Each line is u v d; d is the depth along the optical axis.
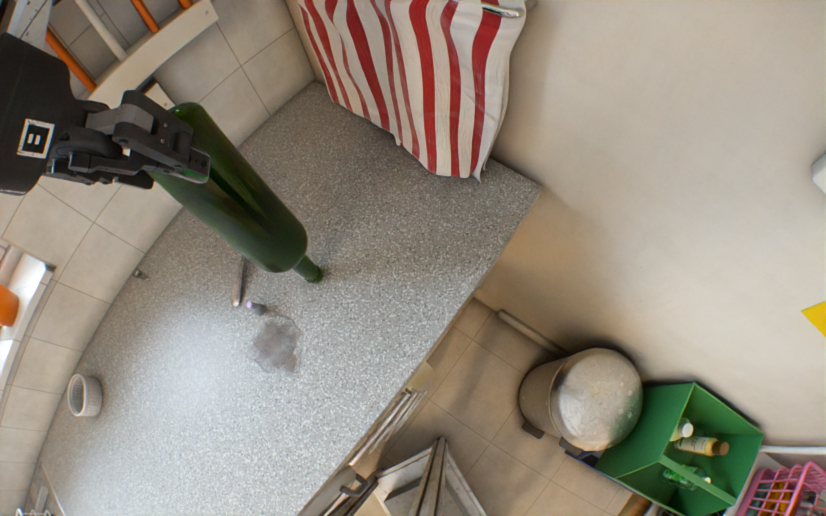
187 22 0.340
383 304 0.466
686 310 0.506
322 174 0.572
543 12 0.285
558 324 1.007
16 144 0.063
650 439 0.651
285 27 0.544
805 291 0.261
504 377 1.243
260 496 0.365
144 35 0.325
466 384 1.247
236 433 0.404
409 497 0.884
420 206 0.524
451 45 0.341
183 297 0.501
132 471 0.374
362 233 0.515
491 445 1.141
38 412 0.369
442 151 0.473
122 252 0.497
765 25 0.132
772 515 0.373
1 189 0.067
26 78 0.057
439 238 0.499
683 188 0.339
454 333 1.333
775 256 0.280
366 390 0.420
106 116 0.102
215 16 0.371
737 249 0.329
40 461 0.361
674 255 0.436
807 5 0.085
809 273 0.242
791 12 0.102
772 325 0.349
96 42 0.266
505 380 1.237
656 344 0.677
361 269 0.491
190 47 0.412
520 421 1.166
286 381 0.432
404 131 0.509
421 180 0.544
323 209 0.541
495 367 1.262
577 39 0.288
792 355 0.339
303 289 0.486
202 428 0.408
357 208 0.534
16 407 0.308
